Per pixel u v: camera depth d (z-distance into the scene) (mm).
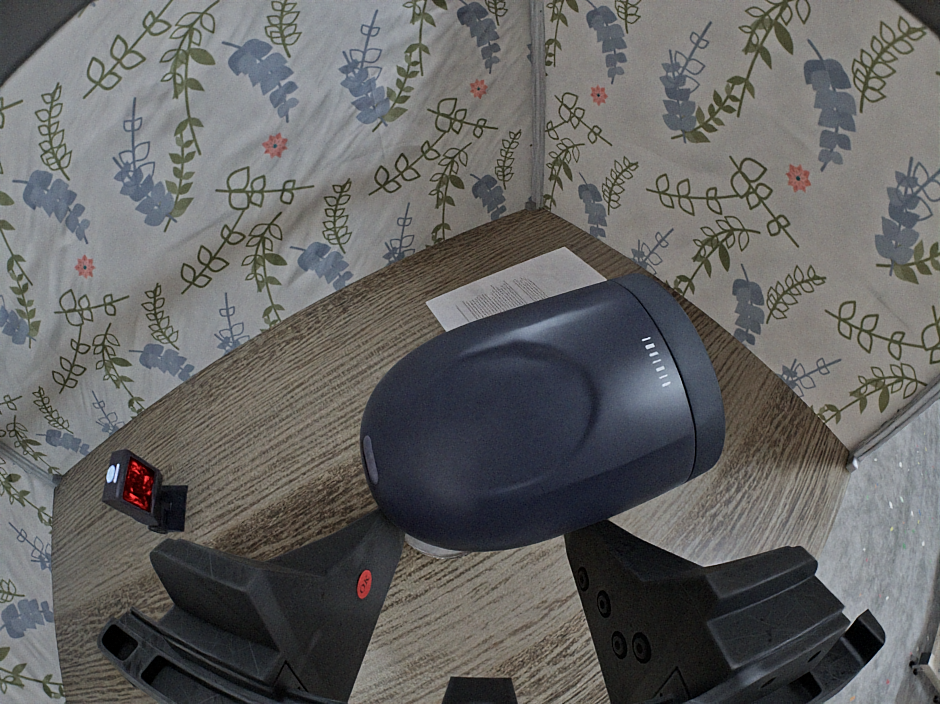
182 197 346
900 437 849
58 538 270
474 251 670
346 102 411
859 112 148
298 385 493
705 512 329
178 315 443
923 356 175
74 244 249
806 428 366
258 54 283
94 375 364
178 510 351
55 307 261
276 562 62
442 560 332
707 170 394
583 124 540
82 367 339
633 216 571
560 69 494
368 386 485
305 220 503
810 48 152
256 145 375
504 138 613
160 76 215
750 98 267
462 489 77
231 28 233
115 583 256
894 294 201
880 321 232
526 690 230
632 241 605
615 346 82
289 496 382
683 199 461
